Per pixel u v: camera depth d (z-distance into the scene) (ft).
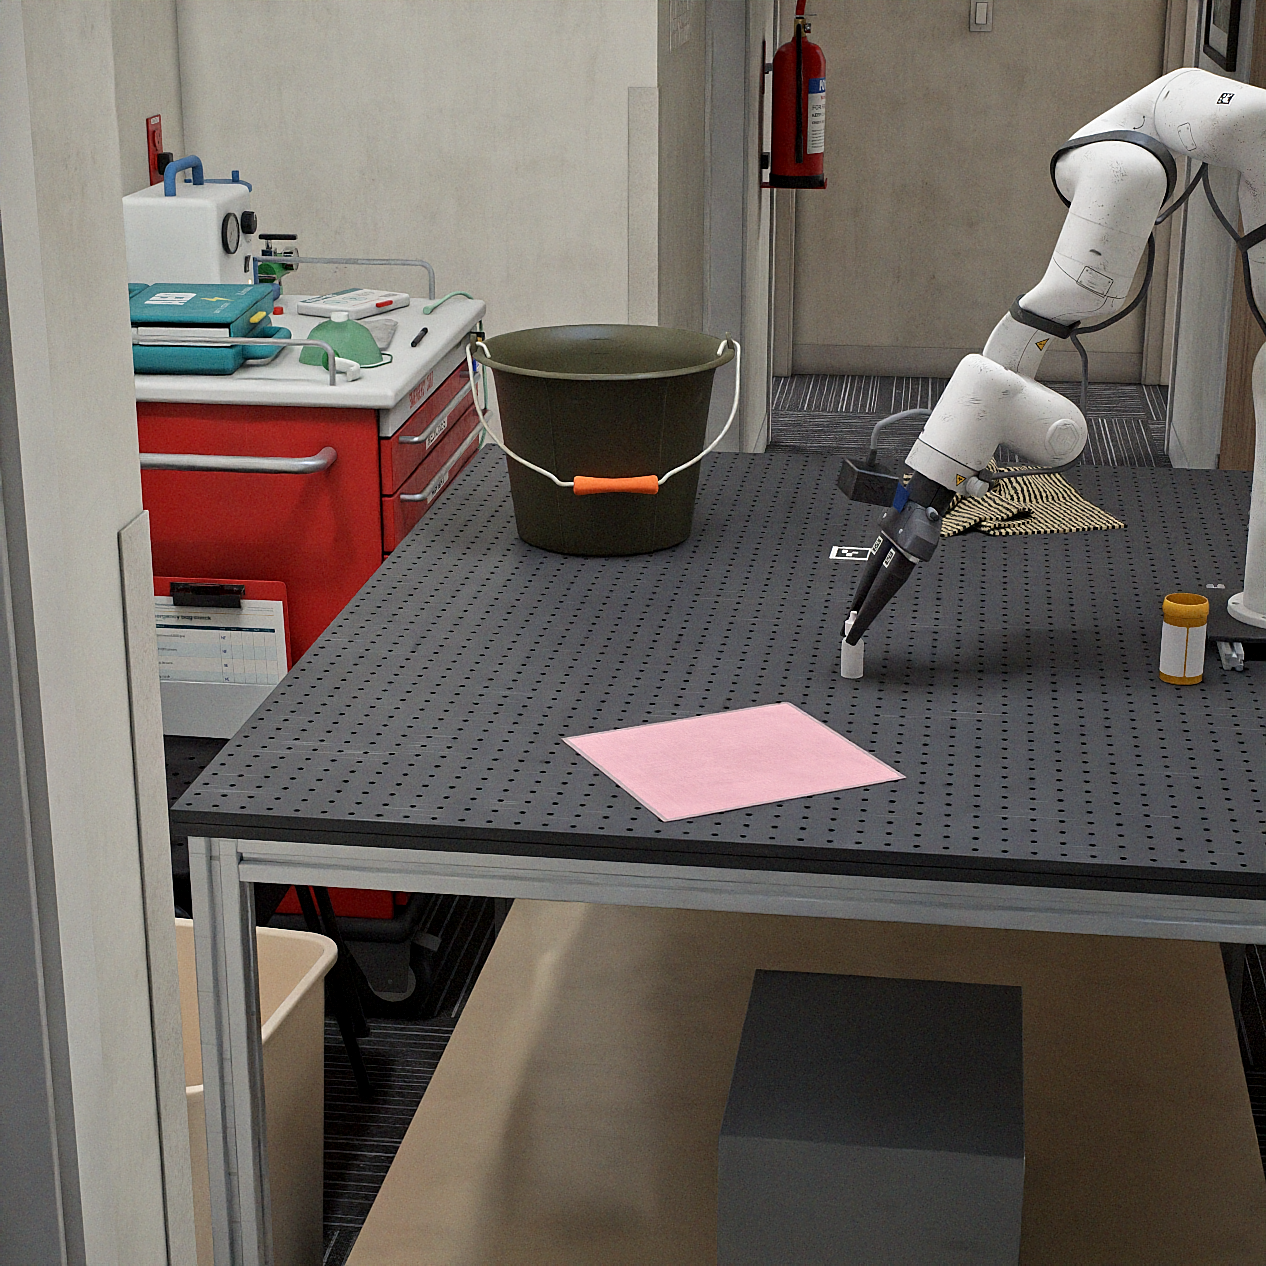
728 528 10.049
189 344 11.235
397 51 13.795
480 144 13.903
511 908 11.619
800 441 23.951
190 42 13.927
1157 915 6.857
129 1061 5.085
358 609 8.980
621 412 9.370
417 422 11.725
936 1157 8.034
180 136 14.040
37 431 4.308
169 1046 5.325
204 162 14.137
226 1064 7.452
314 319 12.612
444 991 12.480
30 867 4.471
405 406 11.444
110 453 4.813
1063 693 8.106
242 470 10.984
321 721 7.836
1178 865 6.744
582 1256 8.763
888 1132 8.146
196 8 13.861
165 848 5.239
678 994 10.755
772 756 7.531
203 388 11.114
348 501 11.247
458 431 12.750
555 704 7.994
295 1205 9.194
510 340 9.994
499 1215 9.023
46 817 4.452
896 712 7.926
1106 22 25.434
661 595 9.153
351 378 11.139
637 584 9.288
